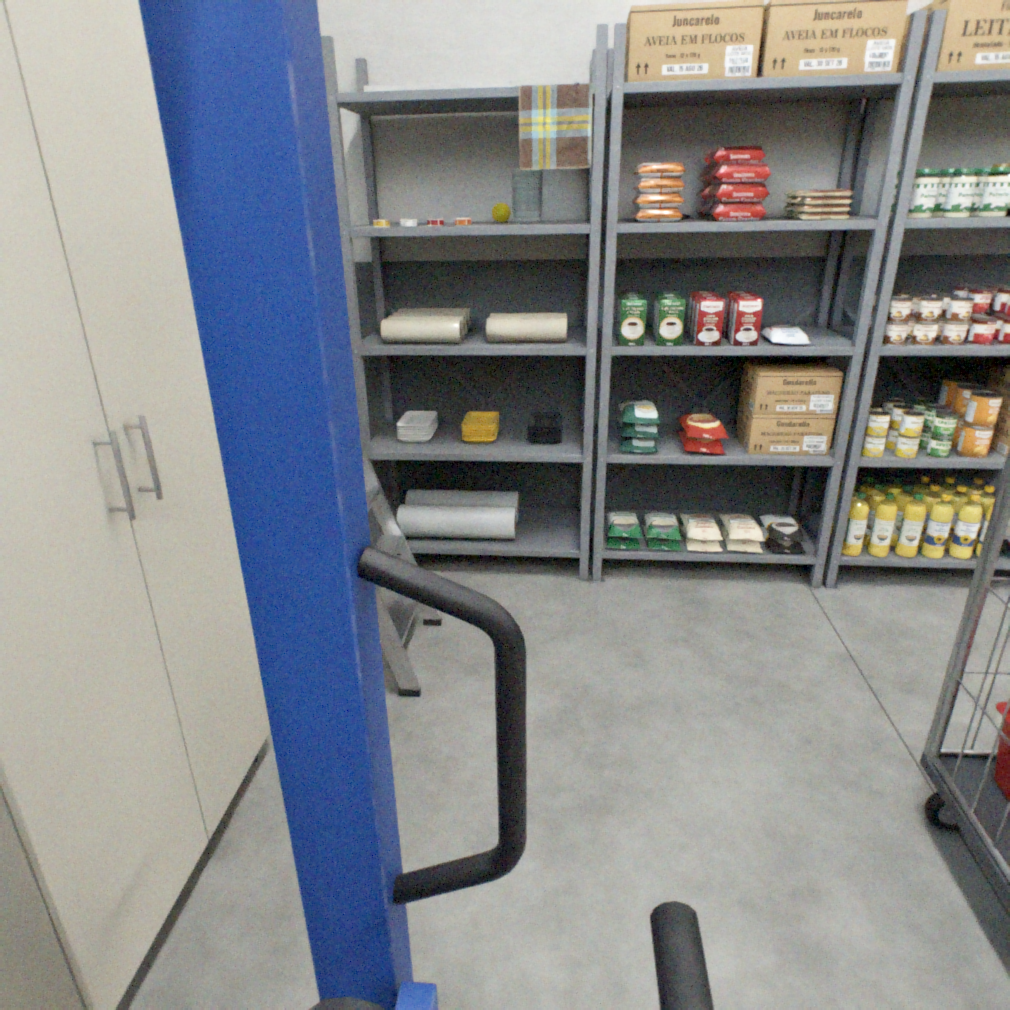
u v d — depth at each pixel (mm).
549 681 2374
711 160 2517
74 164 1179
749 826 1817
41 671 1127
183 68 382
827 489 2738
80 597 1215
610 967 1493
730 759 2033
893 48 2168
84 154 1202
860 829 1802
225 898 1658
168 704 1496
